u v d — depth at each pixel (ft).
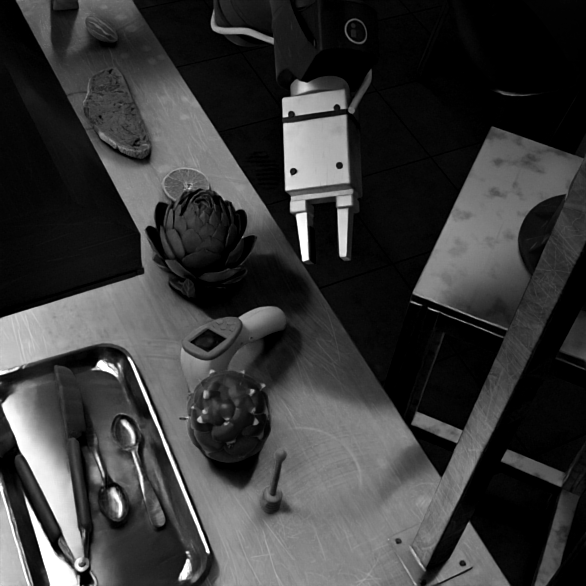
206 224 3.626
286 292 3.941
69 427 3.296
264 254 4.058
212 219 3.636
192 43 9.646
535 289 2.194
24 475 3.197
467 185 4.461
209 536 3.253
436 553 3.143
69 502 3.279
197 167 4.344
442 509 2.977
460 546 3.313
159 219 3.856
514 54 3.313
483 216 4.345
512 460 6.455
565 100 9.623
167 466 3.358
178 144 4.426
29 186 1.620
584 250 2.006
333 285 7.855
